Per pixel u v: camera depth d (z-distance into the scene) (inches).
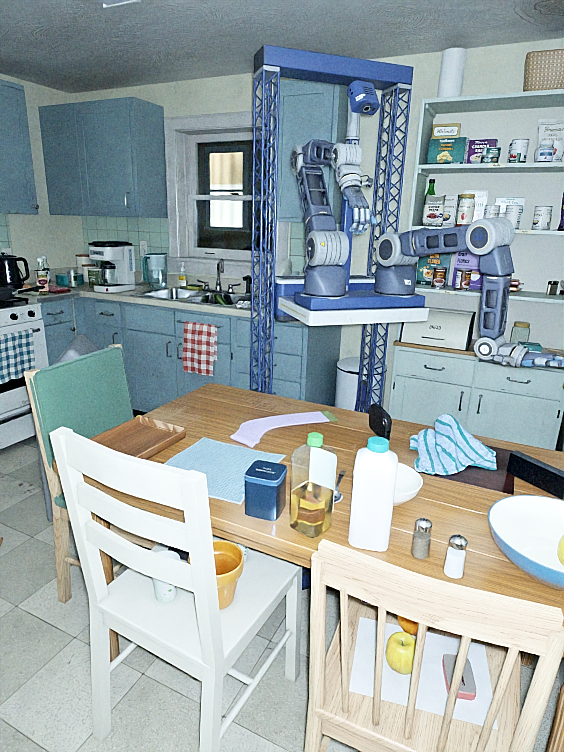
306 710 56.97
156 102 131.83
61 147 135.26
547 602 34.79
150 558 40.81
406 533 42.15
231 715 47.82
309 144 62.11
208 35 94.77
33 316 113.67
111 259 123.91
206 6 81.76
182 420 64.25
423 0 77.12
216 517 43.61
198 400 71.50
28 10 85.27
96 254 124.01
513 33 89.05
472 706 39.22
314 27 89.30
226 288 136.52
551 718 56.80
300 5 80.33
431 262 106.63
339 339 125.08
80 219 154.32
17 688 58.49
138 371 129.14
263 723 55.34
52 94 138.65
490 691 40.54
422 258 107.19
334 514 44.59
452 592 28.67
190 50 103.58
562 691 36.46
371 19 84.99
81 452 40.34
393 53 101.66
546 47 91.86
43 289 119.62
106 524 56.08
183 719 55.50
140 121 124.58
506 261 52.58
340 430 62.66
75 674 60.54
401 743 36.27
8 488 101.03
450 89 93.05
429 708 38.96
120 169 127.78
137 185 127.27
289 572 53.70
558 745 37.16
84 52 106.71
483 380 99.83
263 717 56.01
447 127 98.31
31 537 85.97
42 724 54.43
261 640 66.34
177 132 131.94
